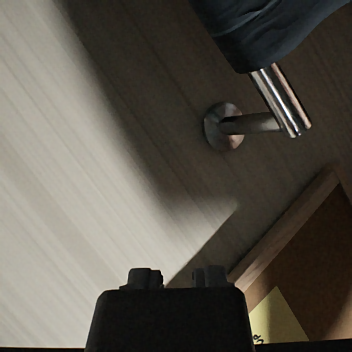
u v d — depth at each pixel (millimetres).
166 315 104
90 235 343
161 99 366
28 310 323
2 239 315
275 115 316
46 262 329
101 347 95
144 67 359
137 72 357
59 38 330
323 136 439
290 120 313
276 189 416
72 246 337
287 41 301
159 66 364
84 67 339
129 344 96
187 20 375
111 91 348
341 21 449
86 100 340
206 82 383
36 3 322
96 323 103
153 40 362
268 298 395
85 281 341
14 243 319
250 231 404
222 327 100
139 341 97
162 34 365
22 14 318
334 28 445
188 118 376
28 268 323
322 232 422
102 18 344
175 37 370
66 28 332
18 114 319
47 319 329
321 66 438
